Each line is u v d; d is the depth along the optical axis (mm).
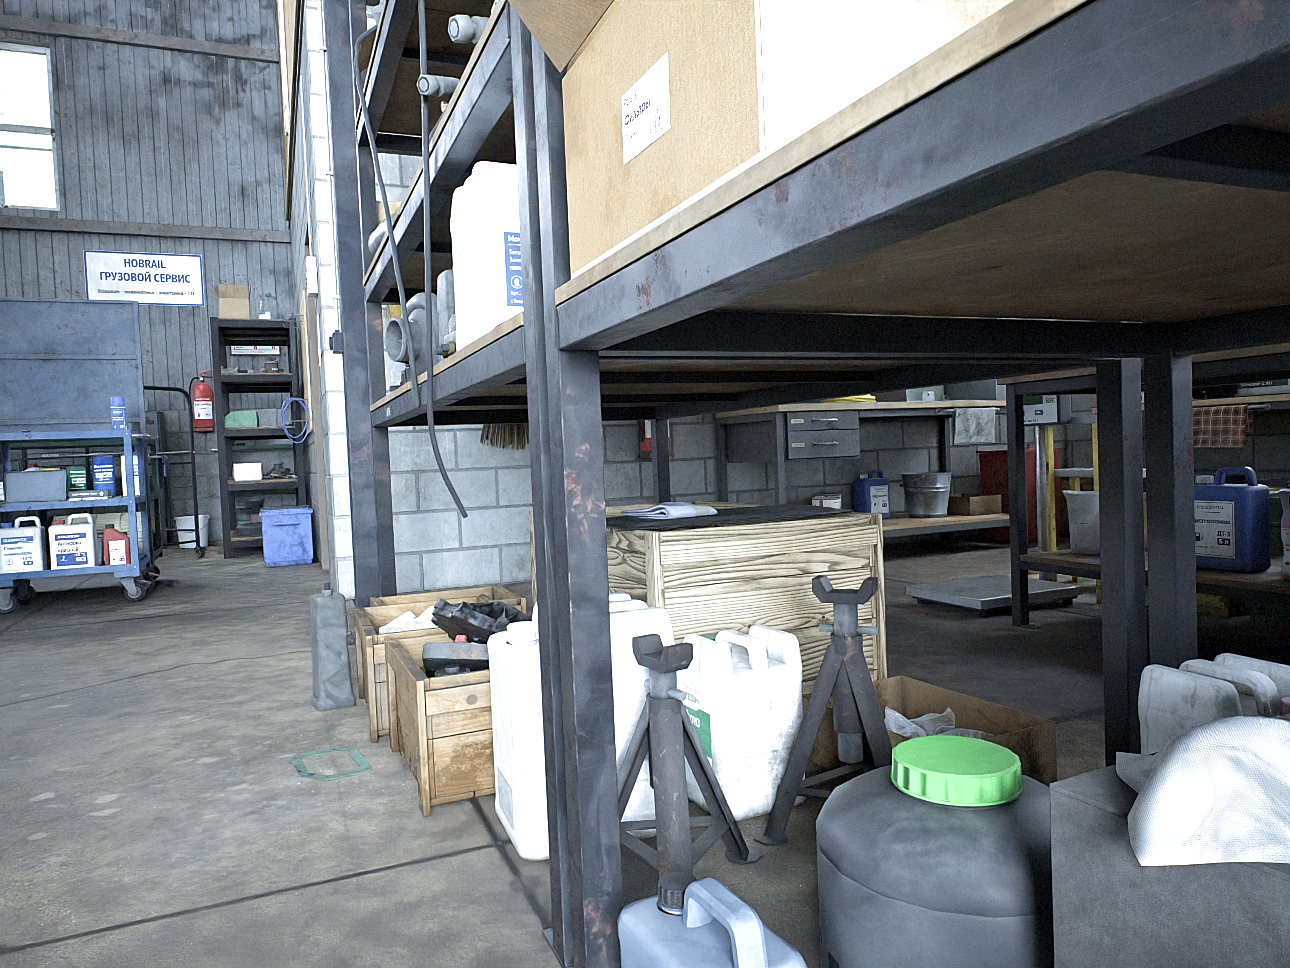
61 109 7363
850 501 5321
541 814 1395
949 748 919
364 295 2880
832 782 1678
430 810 1601
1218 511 2441
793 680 1557
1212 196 636
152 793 1771
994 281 946
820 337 1126
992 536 5425
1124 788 690
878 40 607
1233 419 4254
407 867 1401
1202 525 2484
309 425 5830
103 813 1677
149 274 7627
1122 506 1479
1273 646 2566
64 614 4106
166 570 5758
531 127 1064
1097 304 1149
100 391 4792
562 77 985
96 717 2342
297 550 5747
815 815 1532
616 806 1024
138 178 7585
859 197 477
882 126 456
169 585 4991
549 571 1081
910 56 618
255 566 5772
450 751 1627
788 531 1854
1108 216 682
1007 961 763
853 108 475
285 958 1156
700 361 1179
